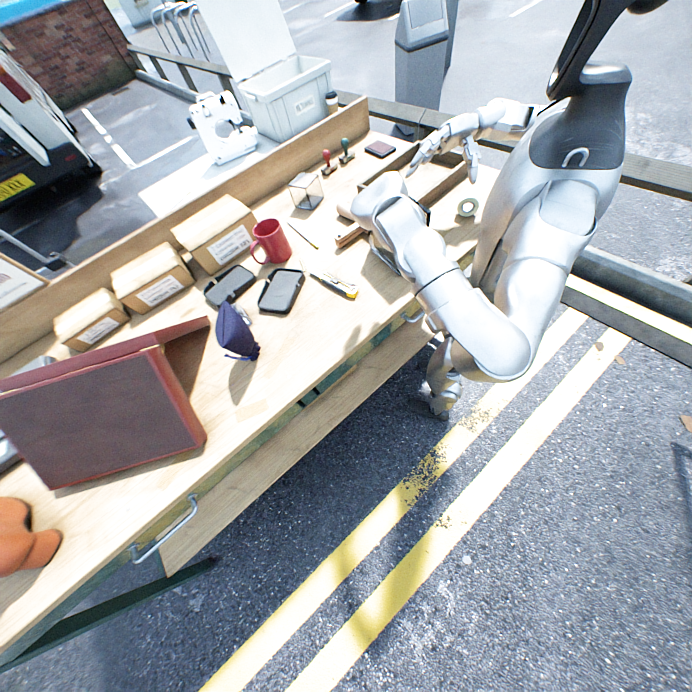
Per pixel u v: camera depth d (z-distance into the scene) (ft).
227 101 3.964
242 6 4.026
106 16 18.830
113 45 19.875
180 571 3.203
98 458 1.628
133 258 2.662
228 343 1.589
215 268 2.546
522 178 1.124
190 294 2.499
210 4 3.851
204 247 2.355
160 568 3.117
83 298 2.602
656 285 4.189
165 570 3.044
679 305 4.078
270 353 1.988
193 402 1.900
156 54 16.187
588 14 0.916
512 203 1.150
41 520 1.674
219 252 2.475
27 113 8.595
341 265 2.315
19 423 1.536
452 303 0.862
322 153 2.967
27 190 9.528
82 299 2.602
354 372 3.843
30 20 17.249
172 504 1.609
